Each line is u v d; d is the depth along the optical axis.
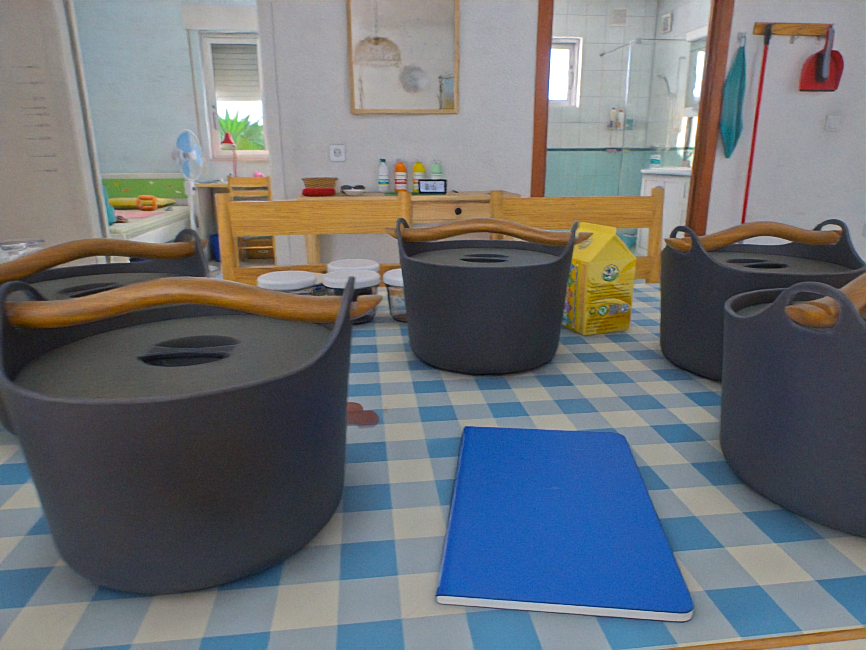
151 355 0.378
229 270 1.190
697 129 3.328
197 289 0.365
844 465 0.372
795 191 3.415
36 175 2.915
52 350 0.394
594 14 5.912
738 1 3.081
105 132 5.684
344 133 3.032
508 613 0.327
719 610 0.329
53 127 2.865
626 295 0.832
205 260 0.610
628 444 0.516
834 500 0.382
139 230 4.470
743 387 0.426
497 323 0.643
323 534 0.396
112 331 0.435
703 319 0.638
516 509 0.411
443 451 0.505
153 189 5.847
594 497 0.425
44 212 2.967
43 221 2.978
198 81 5.656
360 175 3.100
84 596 0.341
